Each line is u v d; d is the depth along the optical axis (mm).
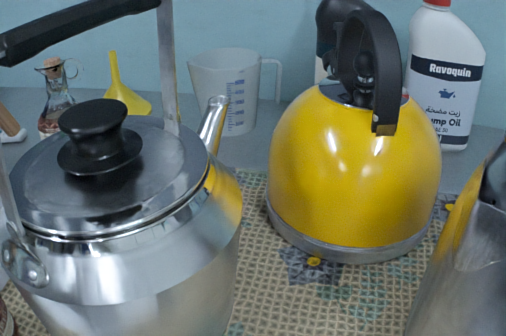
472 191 237
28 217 251
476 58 519
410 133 382
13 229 237
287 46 708
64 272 244
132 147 295
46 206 260
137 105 690
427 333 272
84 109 285
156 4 291
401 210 387
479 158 593
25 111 750
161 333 281
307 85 739
